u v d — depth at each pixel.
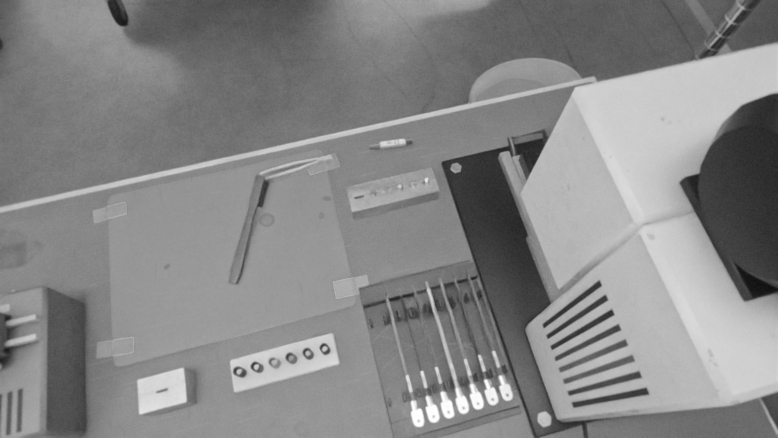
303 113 1.953
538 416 0.695
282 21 2.138
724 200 0.347
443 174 0.859
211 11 2.158
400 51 2.077
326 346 0.731
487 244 0.796
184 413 0.706
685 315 0.365
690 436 0.698
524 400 0.704
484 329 0.728
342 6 2.173
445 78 2.023
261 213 0.826
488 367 0.727
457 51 2.078
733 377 0.345
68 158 1.869
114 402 0.712
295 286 0.778
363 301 0.746
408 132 0.892
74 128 1.921
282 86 2.003
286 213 0.826
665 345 0.395
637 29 2.131
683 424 0.704
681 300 0.368
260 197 0.828
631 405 0.472
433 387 0.693
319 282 0.780
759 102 0.320
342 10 2.164
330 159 0.858
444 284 0.758
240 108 1.961
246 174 0.855
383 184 0.817
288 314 0.760
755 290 0.359
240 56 2.062
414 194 0.810
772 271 0.321
